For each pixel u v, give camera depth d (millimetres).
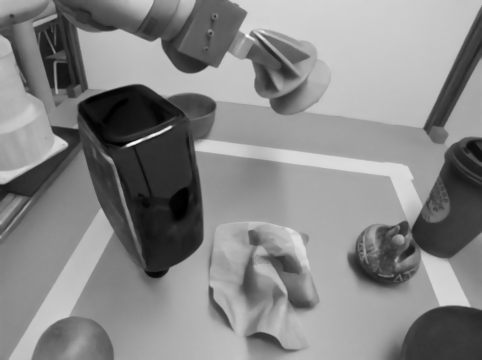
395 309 313
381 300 323
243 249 347
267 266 299
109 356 239
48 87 1126
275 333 251
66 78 2991
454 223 325
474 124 501
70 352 215
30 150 443
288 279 309
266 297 298
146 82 730
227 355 280
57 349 215
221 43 268
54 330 230
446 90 556
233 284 341
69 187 475
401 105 620
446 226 335
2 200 405
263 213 438
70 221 418
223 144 576
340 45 579
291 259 297
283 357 277
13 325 293
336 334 294
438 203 339
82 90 748
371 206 446
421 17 510
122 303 323
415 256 309
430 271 350
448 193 322
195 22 250
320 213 437
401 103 618
